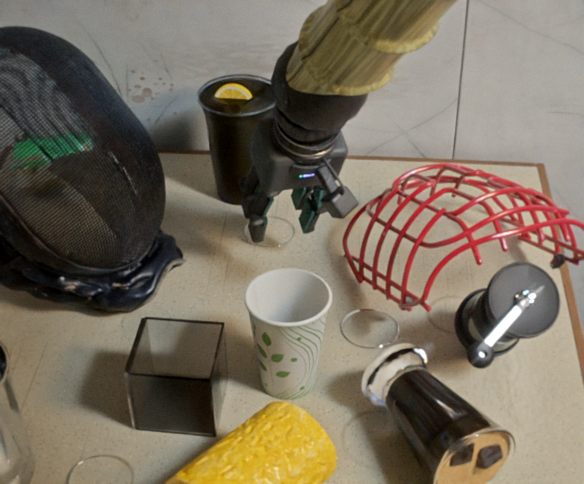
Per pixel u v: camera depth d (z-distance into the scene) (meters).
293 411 0.846
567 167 1.313
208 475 0.788
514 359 1.008
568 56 1.214
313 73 0.808
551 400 0.961
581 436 0.923
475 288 1.097
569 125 1.274
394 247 1.017
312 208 1.071
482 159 1.316
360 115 1.290
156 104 1.302
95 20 1.233
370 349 1.022
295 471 0.814
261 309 0.961
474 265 1.128
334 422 0.944
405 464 0.902
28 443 0.885
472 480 0.861
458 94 1.263
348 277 1.114
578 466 0.894
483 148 1.306
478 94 1.258
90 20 1.234
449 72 1.242
